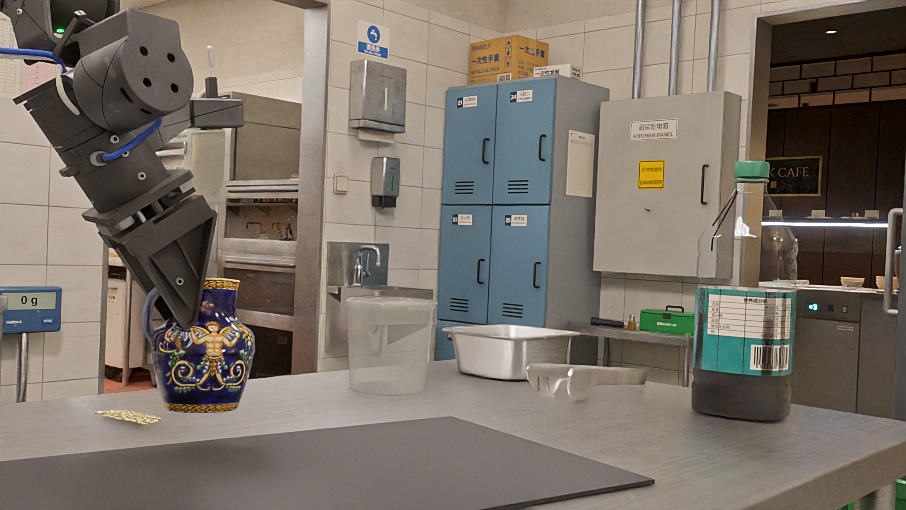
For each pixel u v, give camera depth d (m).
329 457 0.758
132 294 6.167
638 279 4.277
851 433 0.990
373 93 4.052
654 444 0.886
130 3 7.375
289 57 6.146
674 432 0.950
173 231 0.687
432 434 0.866
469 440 0.846
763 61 3.966
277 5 6.245
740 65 3.948
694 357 1.073
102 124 0.650
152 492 0.638
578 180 4.213
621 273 4.339
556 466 0.760
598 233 4.232
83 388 3.233
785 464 0.827
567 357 4.130
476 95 4.382
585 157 4.246
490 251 4.316
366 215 4.187
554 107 4.078
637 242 4.089
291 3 3.973
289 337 5.693
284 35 6.187
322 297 4.016
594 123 4.311
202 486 0.657
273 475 0.695
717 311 1.046
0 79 2.984
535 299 4.120
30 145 3.065
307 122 4.046
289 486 0.666
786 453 0.873
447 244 4.499
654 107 4.041
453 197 4.476
